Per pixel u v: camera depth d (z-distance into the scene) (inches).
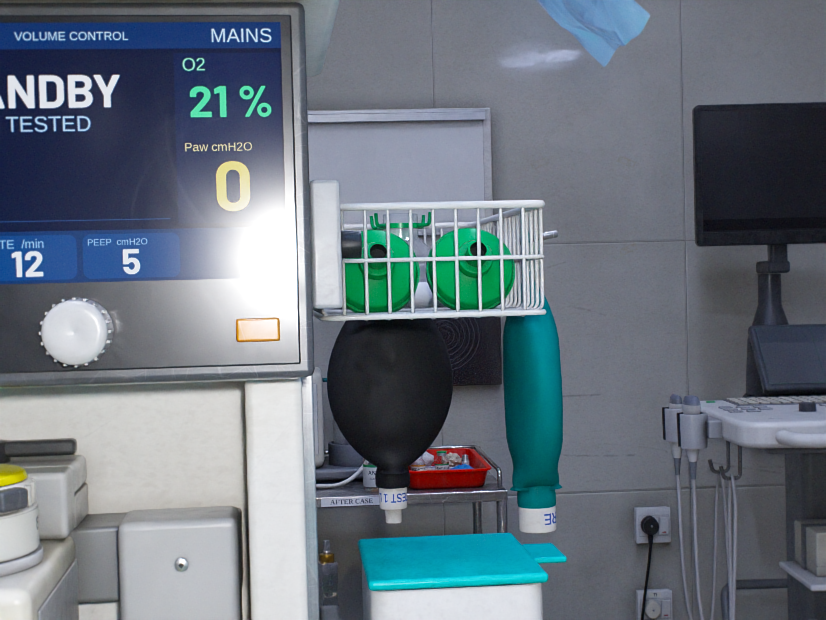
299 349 25.34
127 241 24.90
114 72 24.80
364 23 118.03
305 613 28.10
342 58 117.95
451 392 45.40
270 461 27.90
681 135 120.54
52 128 24.69
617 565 120.97
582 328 120.22
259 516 27.90
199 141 25.01
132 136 24.87
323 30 28.65
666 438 101.77
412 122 116.56
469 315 33.04
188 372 25.13
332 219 31.01
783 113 109.92
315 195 30.95
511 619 29.87
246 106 25.10
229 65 25.05
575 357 120.23
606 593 120.95
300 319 25.36
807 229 110.17
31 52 24.62
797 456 106.44
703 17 120.45
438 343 45.08
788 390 108.70
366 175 116.34
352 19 117.94
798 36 121.19
